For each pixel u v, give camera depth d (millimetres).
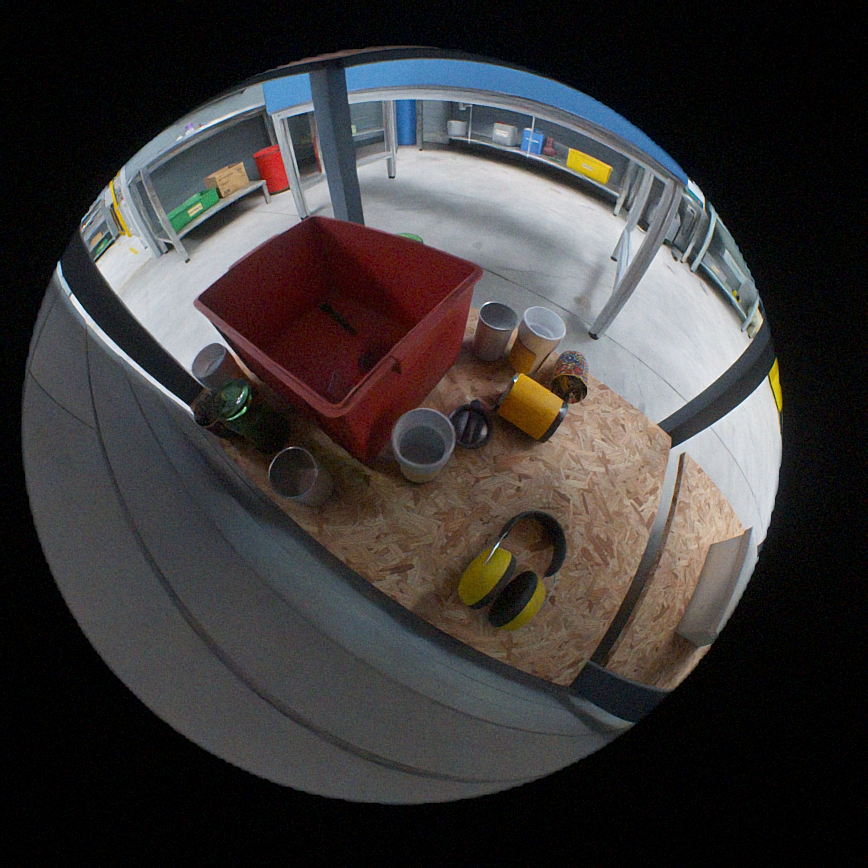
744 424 648
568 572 380
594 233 1173
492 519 426
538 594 310
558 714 202
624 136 184
